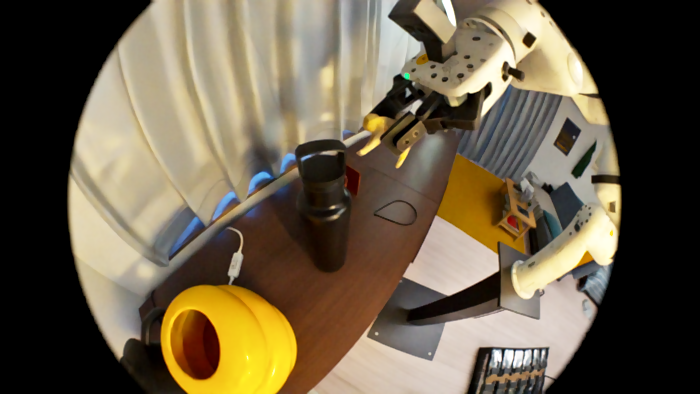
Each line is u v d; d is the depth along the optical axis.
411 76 0.131
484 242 1.319
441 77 0.101
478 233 1.389
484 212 1.599
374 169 0.577
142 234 0.190
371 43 0.457
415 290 1.060
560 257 0.146
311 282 0.309
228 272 0.288
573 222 0.128
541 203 1.241
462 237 1.390
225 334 0.096
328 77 0.470
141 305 0.166
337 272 0.327
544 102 0.983
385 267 0.337
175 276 0.259
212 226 0.393
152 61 0.094
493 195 1.847
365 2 0.307
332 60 0.423
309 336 0.234
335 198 0.180
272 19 0.239
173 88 0.172
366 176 0.546
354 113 0.659
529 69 0.081
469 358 0.634
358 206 0.455
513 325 0.702
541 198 1.317
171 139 0.209
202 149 0.304
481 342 0.697
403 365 0.695
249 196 0.455
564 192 1.065
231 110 0.319
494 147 2.032
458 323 0.850
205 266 0.298
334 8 0.283
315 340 0.230
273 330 0.145
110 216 0.100
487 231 1.409
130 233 0.150
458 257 1.244
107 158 0.088
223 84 0.264
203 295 0.118
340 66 0.427
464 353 0.674
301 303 0.278
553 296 0.710
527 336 0.568
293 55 0.314
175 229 0.294
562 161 1.147
